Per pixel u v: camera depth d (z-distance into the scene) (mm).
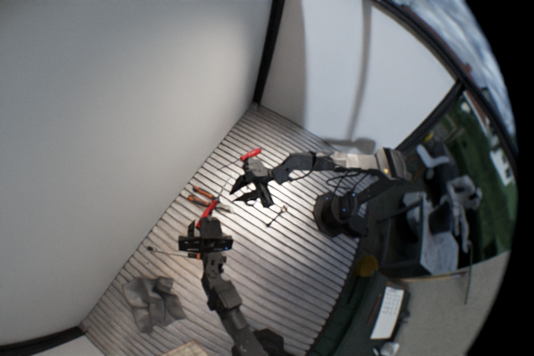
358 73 469
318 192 728
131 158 362
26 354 142
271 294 555
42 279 238
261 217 687
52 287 274
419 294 356
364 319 442
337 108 662
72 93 174
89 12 119
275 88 812
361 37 349
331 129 771
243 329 259
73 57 144
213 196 706
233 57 481
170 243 647
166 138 440
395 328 356
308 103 755
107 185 335
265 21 493
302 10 416
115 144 300
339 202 614
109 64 197
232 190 519
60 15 93
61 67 139
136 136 340
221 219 687
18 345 139
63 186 232
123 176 368
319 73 597
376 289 498
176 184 656
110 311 516
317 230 655
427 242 670
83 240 334
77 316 423
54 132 178
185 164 631
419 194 1238
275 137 859
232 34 396
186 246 479
